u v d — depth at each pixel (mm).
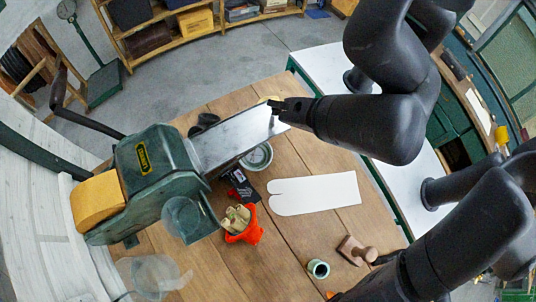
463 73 781
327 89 585
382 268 198
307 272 422
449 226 110
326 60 639
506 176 66
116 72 1453
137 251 380
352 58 155
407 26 114
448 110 934
